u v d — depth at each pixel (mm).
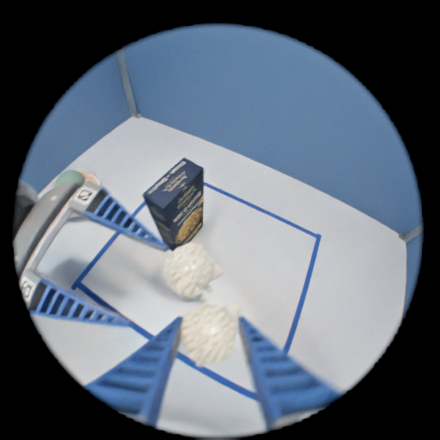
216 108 531
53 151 473
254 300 409
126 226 184
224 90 474
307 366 351
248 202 537
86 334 342
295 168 569
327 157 487
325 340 378
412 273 442
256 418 298
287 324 390
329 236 508
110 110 590
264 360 96
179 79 501
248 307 401
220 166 596
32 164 423
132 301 384
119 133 639
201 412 299
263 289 423
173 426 279
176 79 505
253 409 307
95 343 336
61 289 141
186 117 607
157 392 71
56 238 431
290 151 532
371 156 418
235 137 584
